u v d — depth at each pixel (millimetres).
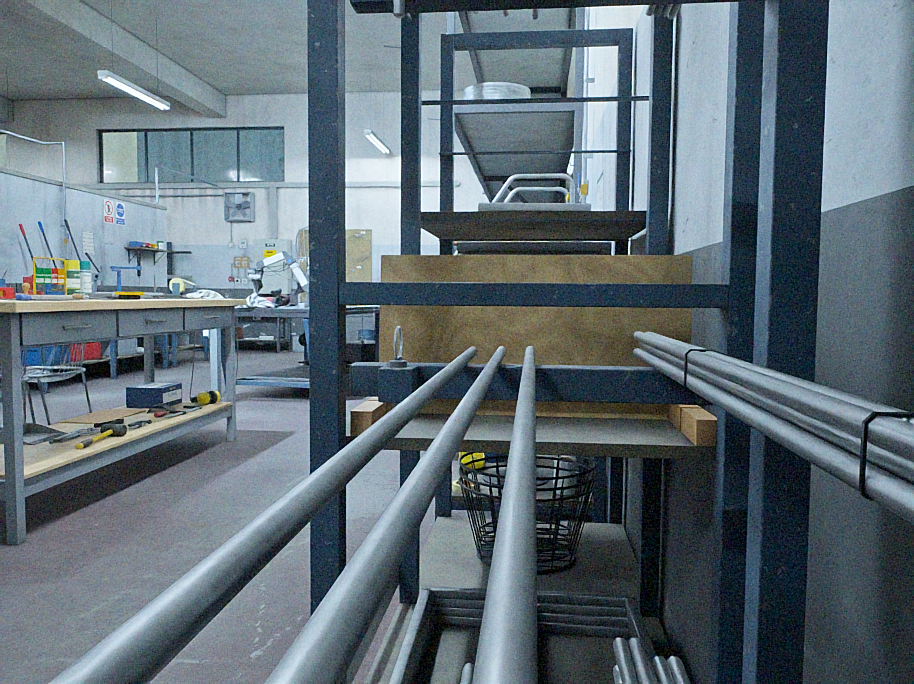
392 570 149
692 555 1274
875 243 606
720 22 1132
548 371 631
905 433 203
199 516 2933
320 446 943
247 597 2154
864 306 624
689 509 1304
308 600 2136
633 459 2034
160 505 3081
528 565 145
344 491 973
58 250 7636
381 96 11225
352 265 11420
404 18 1529
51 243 7524
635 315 1134
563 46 2142
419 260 1173
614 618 1458
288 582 2269
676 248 1459
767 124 613
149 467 3750
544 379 632
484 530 2115
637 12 2085
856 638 630
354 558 147
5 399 2550
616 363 1135
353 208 11382
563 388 631
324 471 216
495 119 4791
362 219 11377
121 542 2620
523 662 106
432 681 1286
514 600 126
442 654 1383
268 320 11645
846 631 650
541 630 1477
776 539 614
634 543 1991
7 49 9415
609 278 1140
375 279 11415
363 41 9015
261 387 6990
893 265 575
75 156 11823
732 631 901
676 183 1469
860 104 637
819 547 714
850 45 660
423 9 644
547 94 7207
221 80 10712
